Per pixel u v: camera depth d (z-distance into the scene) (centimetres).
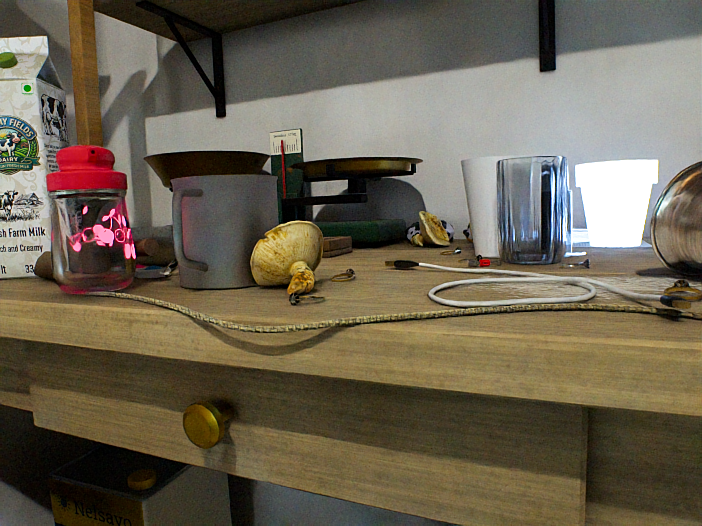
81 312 34.8
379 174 78.6
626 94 74.8
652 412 20.6
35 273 50.7
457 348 23.8
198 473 93.4
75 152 37.8
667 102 72.7
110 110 119.8
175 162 83.3
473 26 83.0
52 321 36.3
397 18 88.2
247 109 103.4
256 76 101.6
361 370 26.1
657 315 24.8
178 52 109.3
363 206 95.0
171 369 38.1
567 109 78.5
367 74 91.7
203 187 38.7
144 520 80.9
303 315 28.6
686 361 19.8
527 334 22.5
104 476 88.1
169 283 44.7
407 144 90.1
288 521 111.0
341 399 32.1
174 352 31.5
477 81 83.8
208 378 36.6
